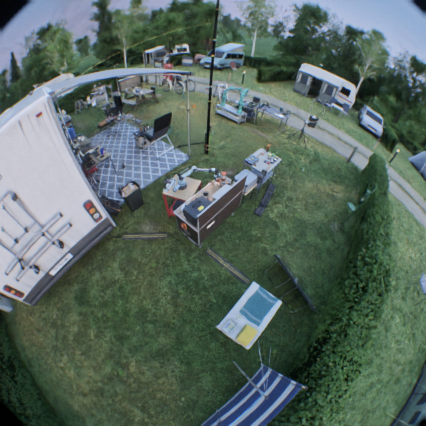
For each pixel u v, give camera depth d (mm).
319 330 2028
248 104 5647
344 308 1801
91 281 2384
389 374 1380
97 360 1642
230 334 1701
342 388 907
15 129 669
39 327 1590
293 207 3712
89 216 2078
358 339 1282
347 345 1247
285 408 1022
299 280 2769
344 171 4888
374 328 1352
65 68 4568
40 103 774
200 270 2774
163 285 2565
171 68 7547
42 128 944
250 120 5798
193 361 1928
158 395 1518
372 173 3700
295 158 4859
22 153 864
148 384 1609
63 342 1622
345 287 2208
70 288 2227
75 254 2108
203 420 1328
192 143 4779
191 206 2277
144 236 3004
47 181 1286
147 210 3343
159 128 3673
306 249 3131
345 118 9039
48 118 945
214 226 2774
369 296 1562
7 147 669
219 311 2420
